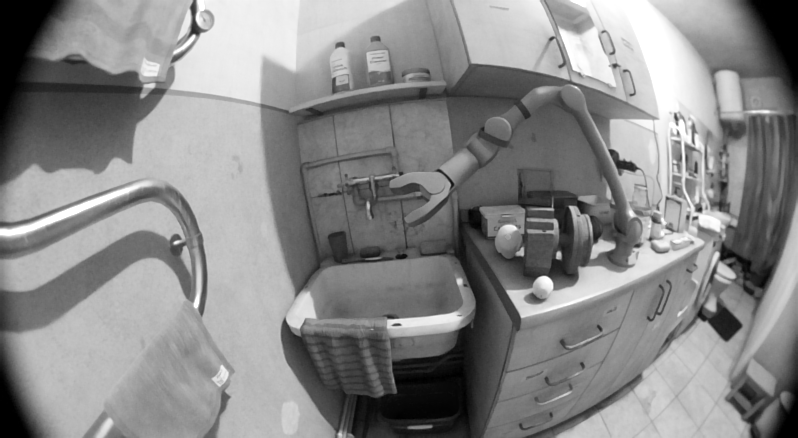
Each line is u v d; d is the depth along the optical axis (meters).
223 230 0.418
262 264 0.570
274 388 0.478
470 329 0.886
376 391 0.583
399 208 0.915
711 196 0.648
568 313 0.373
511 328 0.430
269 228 0.624
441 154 0.846
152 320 0.177
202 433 0.132
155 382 0.101
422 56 0.719
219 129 0.373
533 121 0.788
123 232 0.136
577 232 0.388
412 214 0.530
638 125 0.698
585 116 0.368
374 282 0.888
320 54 0.707
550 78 0.428
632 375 0.574
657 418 0.299
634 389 0.583
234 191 0.461
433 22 0.616
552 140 0.808
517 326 0.390
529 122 0.791
